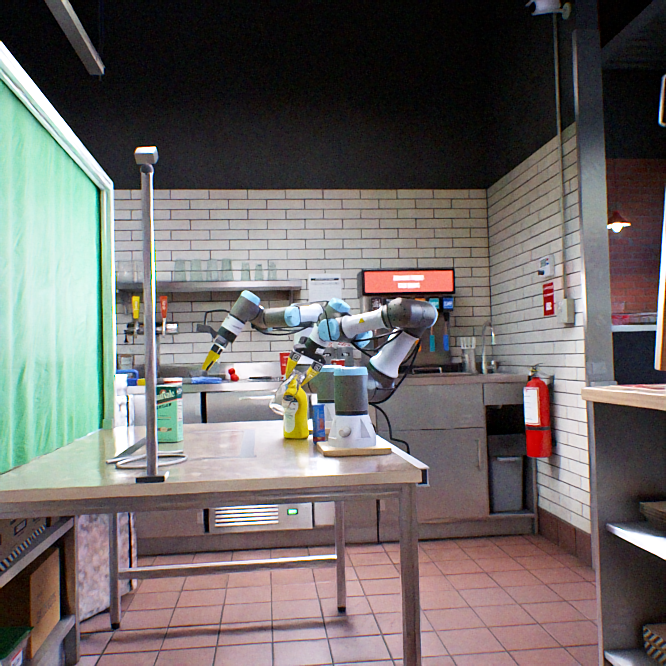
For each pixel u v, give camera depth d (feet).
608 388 6.231
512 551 11.059
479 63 14.480
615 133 22.262
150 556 11.333
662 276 6.501
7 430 5.147
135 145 13.674
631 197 22.232
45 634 6.658
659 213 22.309
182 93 13.806
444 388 11.858
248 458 5.446
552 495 11.438
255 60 13.984
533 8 10.322
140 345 13.555
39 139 6.128
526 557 10.725
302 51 14.092
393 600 8.987
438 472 11.790
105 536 8.830
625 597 6.491
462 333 14.245
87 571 8.514
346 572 10.211
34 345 5.907
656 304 22.195
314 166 14.036
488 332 14.302
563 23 10.599
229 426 8.140
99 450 6.204
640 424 6.565
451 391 11.870
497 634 7.806
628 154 22.284
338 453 5.427
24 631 6.043
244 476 4.607
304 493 4.625
